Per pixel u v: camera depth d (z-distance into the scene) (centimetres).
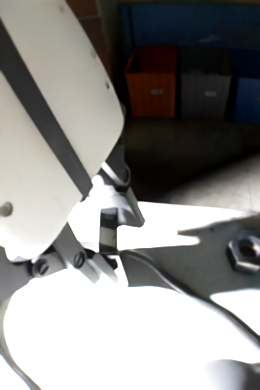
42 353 17.4
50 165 10.4
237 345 16.1
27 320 19.2
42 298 20.3
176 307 18.7
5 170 8.7
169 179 140.0
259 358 15.0
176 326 17.8
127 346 17.3
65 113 10.7
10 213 9.3
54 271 13.1
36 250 10.6
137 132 168.5
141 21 174.1
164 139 161.0
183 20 167.1
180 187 135.7
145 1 135.8
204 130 162.3
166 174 142.5
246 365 11.3
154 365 16.2
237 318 17.4
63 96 10.5
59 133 10.2
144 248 22.3
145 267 21.1
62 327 18.7
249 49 171.2
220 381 10.2
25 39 8.4
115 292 20.1
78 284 20.9
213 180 135.8
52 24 9.4
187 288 18.9
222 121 166.5
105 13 136.6
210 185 134.0
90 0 123.0
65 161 10.9
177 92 194.9
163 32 177.7
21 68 7.7
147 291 19.8
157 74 151.5
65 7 10.2
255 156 143.1
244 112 157.9
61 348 17.6
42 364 16.8
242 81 141.7
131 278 20.7
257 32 159.4
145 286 20.1
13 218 9.4
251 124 161.8
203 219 23.3
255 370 10.9
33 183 9.9
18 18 7.9
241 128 160.0
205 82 148.0
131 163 151.1
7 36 6.8
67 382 15.9
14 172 9.1
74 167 11.5
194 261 20.9
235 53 171.1
